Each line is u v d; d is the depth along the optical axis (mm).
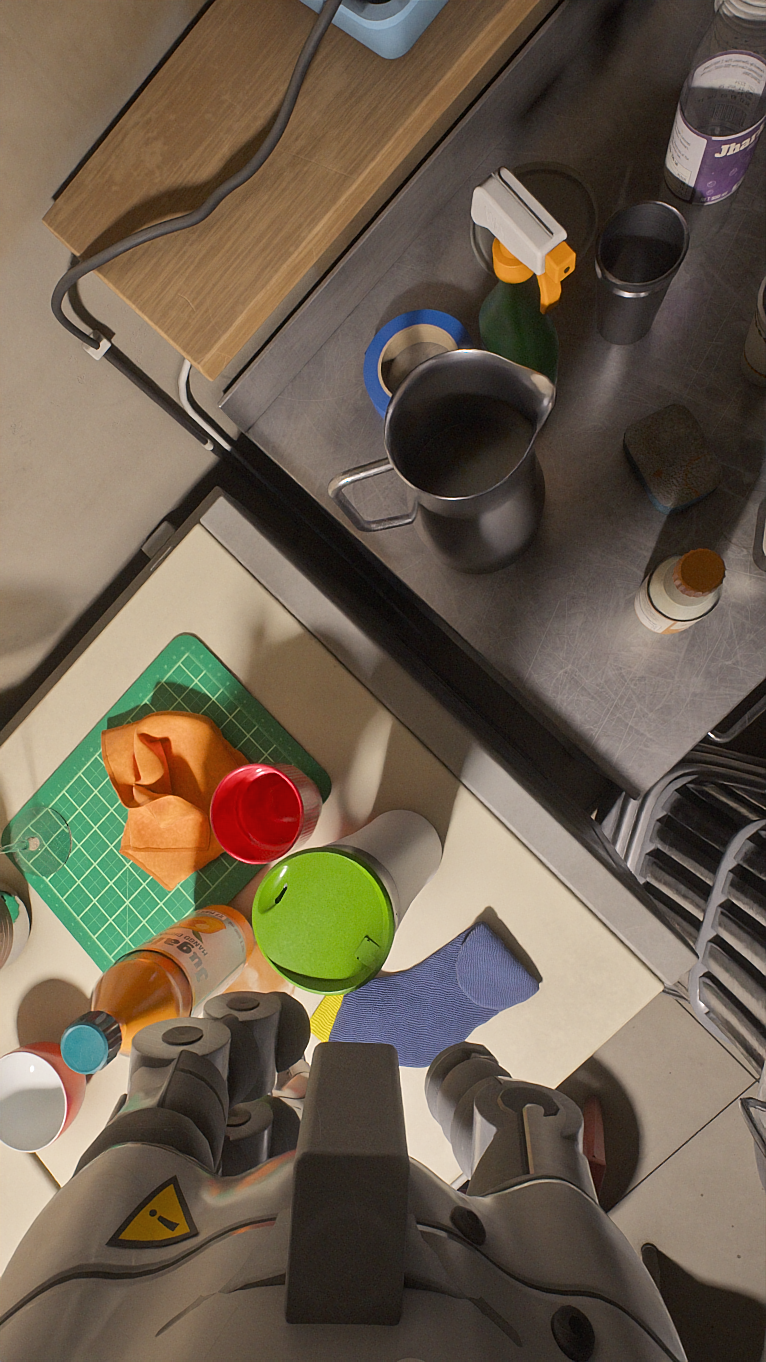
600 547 630
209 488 761
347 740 607
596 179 646
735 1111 1309
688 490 592
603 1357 89
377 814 598
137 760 608
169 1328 83
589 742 625
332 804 607
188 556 647
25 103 380
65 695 667
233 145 391
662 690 614
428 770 591
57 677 742
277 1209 96
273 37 389
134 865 641
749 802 1011
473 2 365
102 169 408
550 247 429
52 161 411
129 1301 90
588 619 630
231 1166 164
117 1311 89
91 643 667
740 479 608
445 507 486
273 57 388
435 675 1065
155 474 680
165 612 649
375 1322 80
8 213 414
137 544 740
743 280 615
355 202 384
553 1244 102
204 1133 131
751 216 616
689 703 609
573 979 558
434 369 475
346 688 609
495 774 577
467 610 653
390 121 372
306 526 999
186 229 395
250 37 392
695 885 988
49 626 733
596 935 556
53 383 521
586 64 653
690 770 1147
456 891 581
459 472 574
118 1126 121
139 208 402
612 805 1251
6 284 443
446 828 585
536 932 566
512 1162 138
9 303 454
